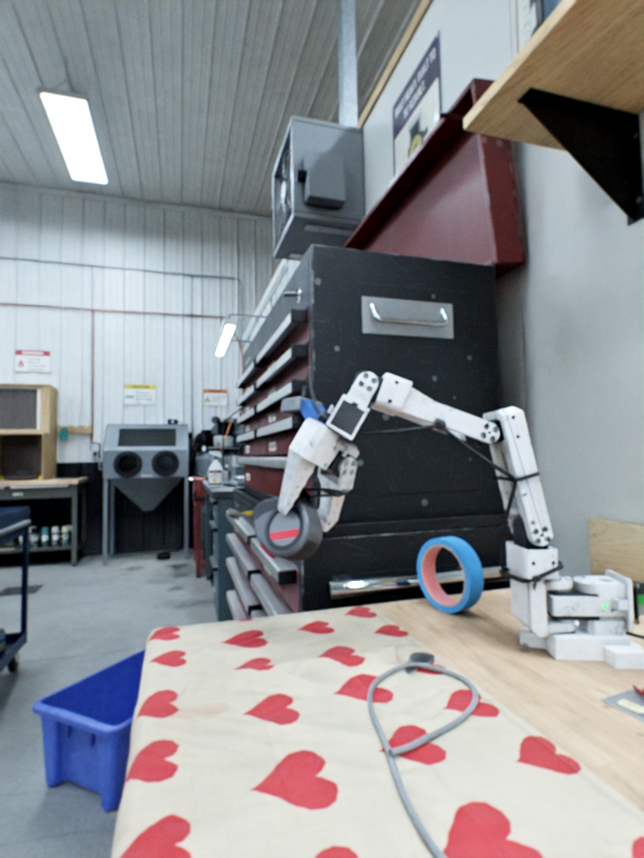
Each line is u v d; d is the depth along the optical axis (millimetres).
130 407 5727
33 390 5140
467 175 1073
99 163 4495
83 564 5027
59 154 4995
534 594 481
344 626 582
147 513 5354
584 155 702
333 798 290
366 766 319
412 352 854
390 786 300
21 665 2578
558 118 692
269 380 1189
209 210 6122
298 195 1716
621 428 753
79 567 4891
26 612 2542
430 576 674
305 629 573
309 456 473
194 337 5992
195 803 288
